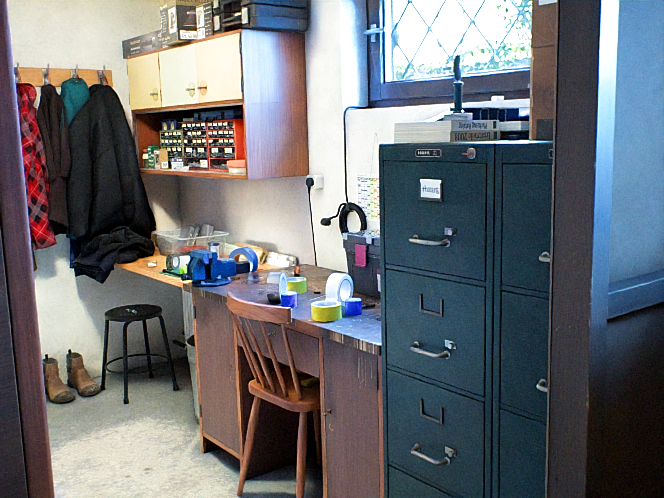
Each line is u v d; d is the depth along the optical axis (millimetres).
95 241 3924
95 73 4064
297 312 2534
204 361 3091
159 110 3800
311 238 3434
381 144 2007
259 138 3198
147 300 4428
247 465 2803
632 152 1296
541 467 1706
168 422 3570
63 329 4136
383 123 2945
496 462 1815
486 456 1839
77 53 4010
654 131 1333
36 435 1345
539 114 1773
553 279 1191
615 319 1325
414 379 2017
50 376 3964
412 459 2065
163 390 4022
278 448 3031
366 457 2282
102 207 3932
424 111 2757
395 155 1968
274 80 3211
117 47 4141
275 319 2432
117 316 3841
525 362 1705
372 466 2263
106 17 4084
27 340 1316
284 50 3225
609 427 1355
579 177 1130
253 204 3805
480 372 1820
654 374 1435
